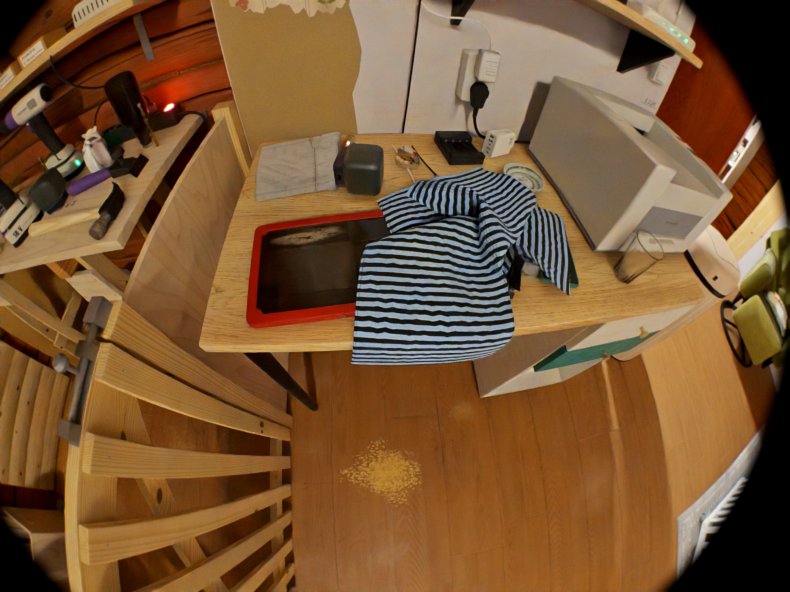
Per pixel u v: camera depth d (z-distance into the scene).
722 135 0.332
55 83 0.363
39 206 0.353
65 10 0.222
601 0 0.209
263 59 0.470
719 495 0.492
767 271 0.613
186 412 0.351
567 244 0.428
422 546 0.717
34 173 0.556
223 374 0.525
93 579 0.101
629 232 0.377
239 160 0.637
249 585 0.365
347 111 0.600
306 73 0.511
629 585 0.439
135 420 0.258
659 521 0.572
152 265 0.330
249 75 0.496
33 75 0.259
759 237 0.928
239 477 0.846
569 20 0.359
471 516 0.764
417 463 0.883
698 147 0.434
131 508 0.714
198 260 0.460
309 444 0.924
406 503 0.807
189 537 0.267
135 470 0.219
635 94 0.466
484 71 0.448
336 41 0.455
